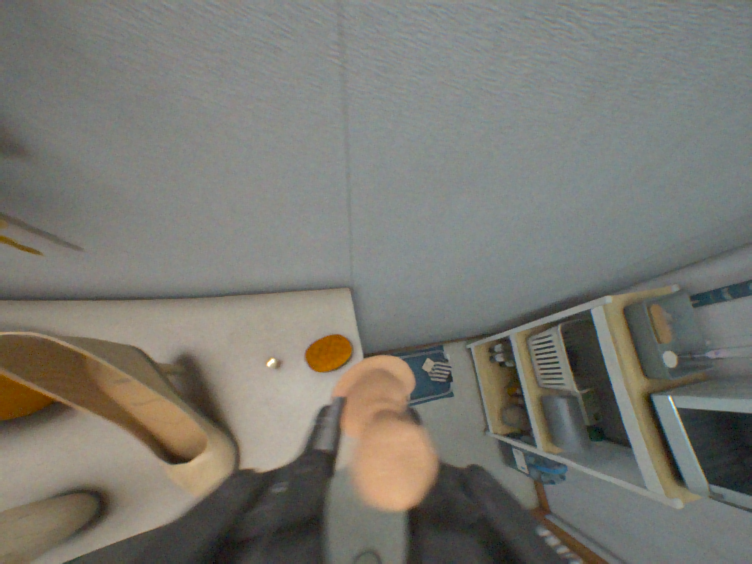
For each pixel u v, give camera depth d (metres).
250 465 0.272
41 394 0.227
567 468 1.169
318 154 0.143
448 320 0.726
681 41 0.145
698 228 0.423
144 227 0.176
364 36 0.106
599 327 0.660
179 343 0.268
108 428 0.246
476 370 1.324
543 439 0.941
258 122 0.125
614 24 0.128
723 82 0.177
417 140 0.147
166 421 0.233
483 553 0.056
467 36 0.113
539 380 0.947
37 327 0.244
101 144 0.129
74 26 0.099
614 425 0.924
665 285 0.731
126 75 0.108
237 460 0.266
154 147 0.130
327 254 0.244
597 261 0.460
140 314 0.263
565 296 0.733
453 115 0.139
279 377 0.291
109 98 0.114
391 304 0.451
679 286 0.709
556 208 0.252
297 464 0.055
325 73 0.113
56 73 0.109
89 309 0.254
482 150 0.164
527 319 1.091
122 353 0.191
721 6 0.139
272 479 0.055
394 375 0.128
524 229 0.277
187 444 0.250
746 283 0.588
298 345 0.302
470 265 0.345
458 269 0.350
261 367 0.287
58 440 0.238
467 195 0.201
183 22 0.098
